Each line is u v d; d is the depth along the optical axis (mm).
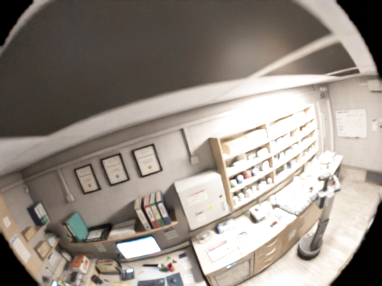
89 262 1103
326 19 93
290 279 764
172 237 1458
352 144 1728
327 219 819
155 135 1327
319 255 791
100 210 1254
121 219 1312
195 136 1443
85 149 1196
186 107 1222
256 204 1682
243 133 1567
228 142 1384
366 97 947
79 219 1143
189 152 1439
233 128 1540
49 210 1077
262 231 1201
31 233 601
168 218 1165
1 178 482
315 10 86
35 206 890
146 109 769
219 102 1483
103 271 1066
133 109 660
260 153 1443
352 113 1579
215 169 1519
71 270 847
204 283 895
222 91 890
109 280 964
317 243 868
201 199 1206
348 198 1218
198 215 1211
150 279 1028
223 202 1263
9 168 506
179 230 1472
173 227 1452
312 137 1823
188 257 1321
